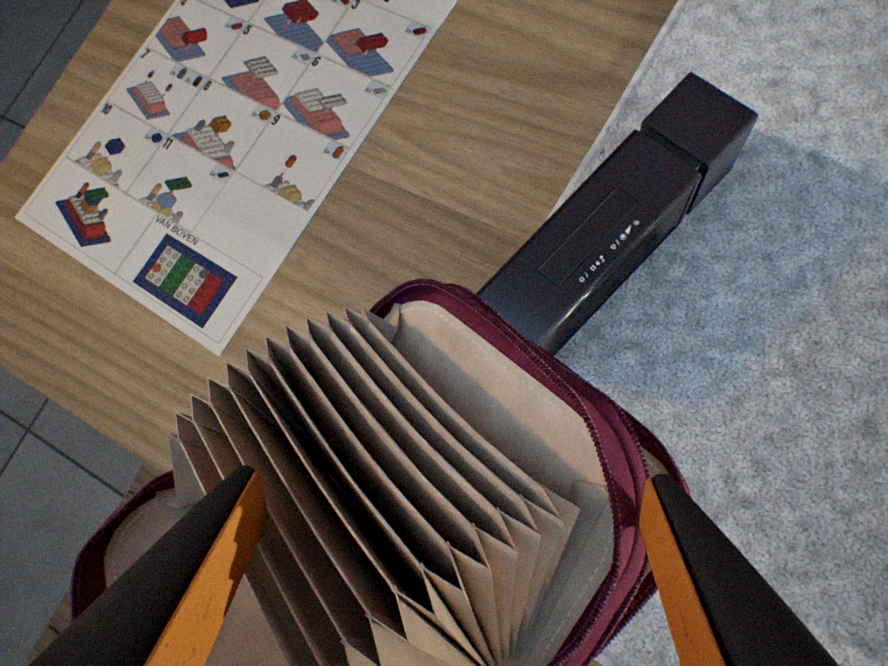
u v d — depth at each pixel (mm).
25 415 1343
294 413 188
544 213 442
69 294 506
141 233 506
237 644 146
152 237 503
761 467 369
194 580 102
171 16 562
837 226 396
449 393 174
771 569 354
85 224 520
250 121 514
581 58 468
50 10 1653
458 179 463
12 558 1261
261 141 507
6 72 1625
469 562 115
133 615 95
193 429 165
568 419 146
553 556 133
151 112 538
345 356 165
